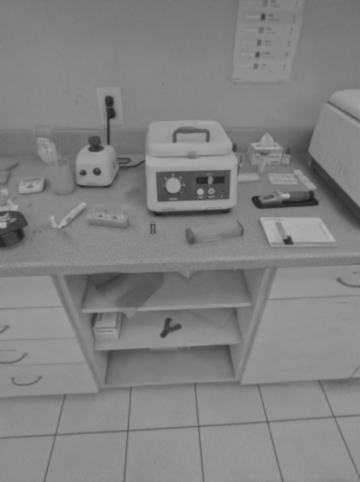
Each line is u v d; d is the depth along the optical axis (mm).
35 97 1018
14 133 1072
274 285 830
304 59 994
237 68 998
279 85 1043
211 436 1189
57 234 757
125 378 1240
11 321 864
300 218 818
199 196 782
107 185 942
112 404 1279
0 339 920
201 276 1047
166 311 1207
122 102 1048
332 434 1200
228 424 1226
